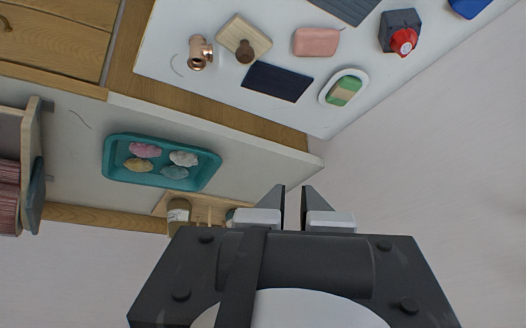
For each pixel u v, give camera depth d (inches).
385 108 31.76
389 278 3.96
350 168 34.85
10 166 26.20
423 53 26.22
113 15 30.36
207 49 23.11
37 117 24.04
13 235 28.84
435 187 25.95
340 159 36.43
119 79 29.19
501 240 20.87
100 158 33.10
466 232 23.17
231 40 23.41
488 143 22.51
